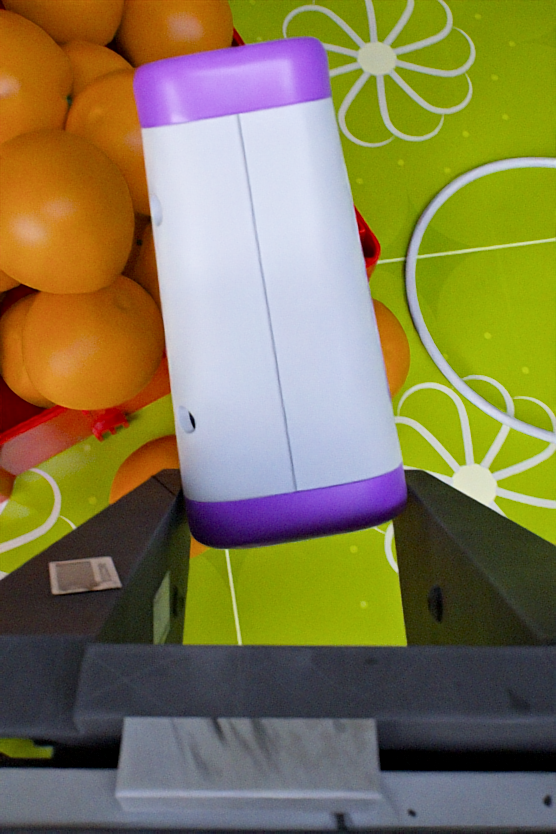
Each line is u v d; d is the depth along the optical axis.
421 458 0.346
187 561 0.166
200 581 0.328
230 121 0.111
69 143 0.228
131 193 0.259
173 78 0.110
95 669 0.073
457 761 0.078
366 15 0.405
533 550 0.111
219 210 0.117
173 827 0.069
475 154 0.386
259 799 0.066
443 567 0.124
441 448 0.347
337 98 0.391
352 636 0.325
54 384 0.259
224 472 0.136
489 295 0.367
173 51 0.309
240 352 0.126
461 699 0.071
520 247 0.374
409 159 0.384
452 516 0.130
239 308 0.123
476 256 0.372
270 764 0.067
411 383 0.354
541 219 0.379
